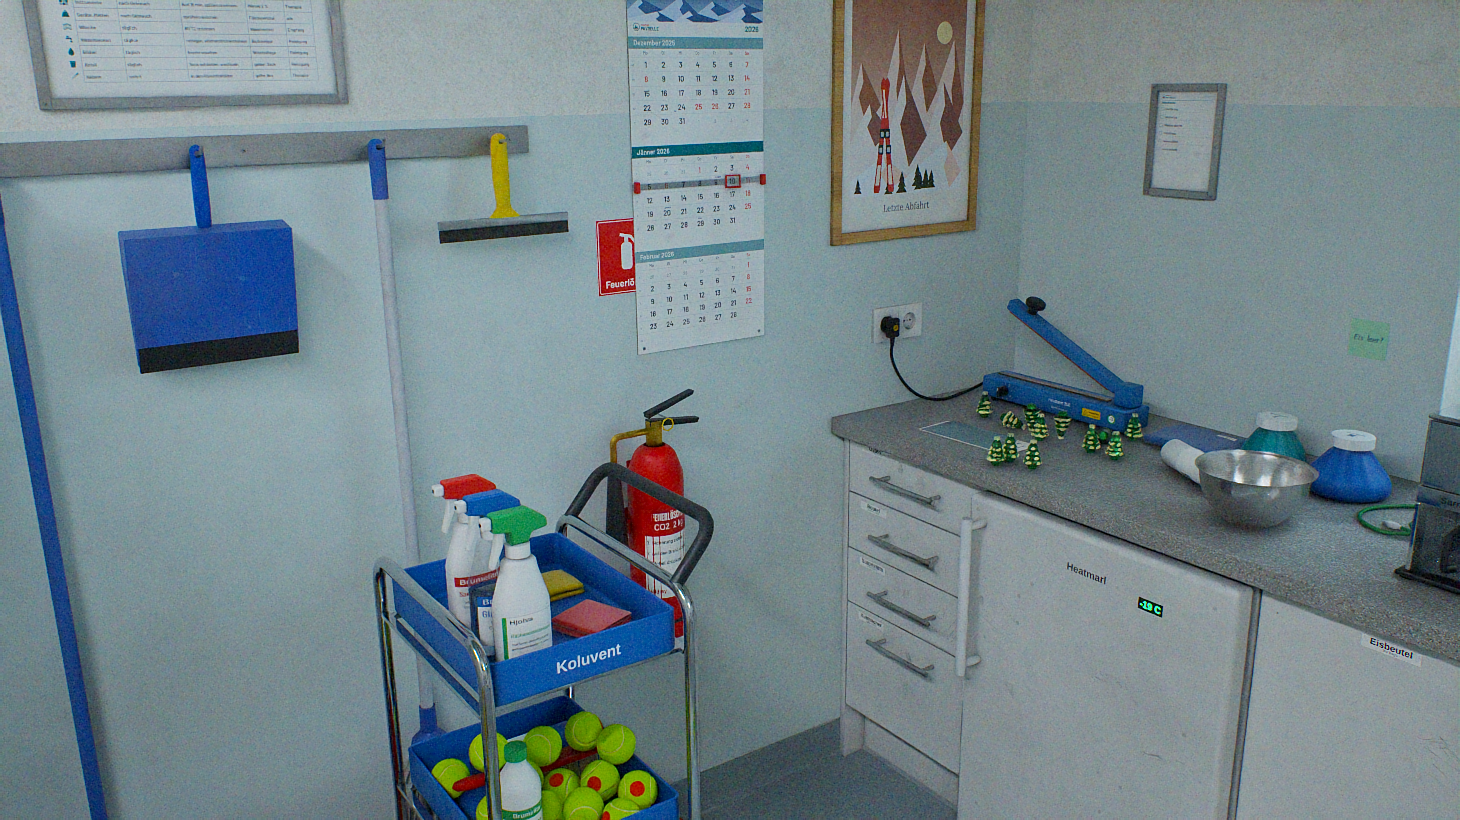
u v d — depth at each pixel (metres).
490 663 1.678
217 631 2.056
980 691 2.469
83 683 1.883
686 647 1.846
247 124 1.910
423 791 2.037
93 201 1.808
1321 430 2.436
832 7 2.522
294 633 2.136
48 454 1.847
